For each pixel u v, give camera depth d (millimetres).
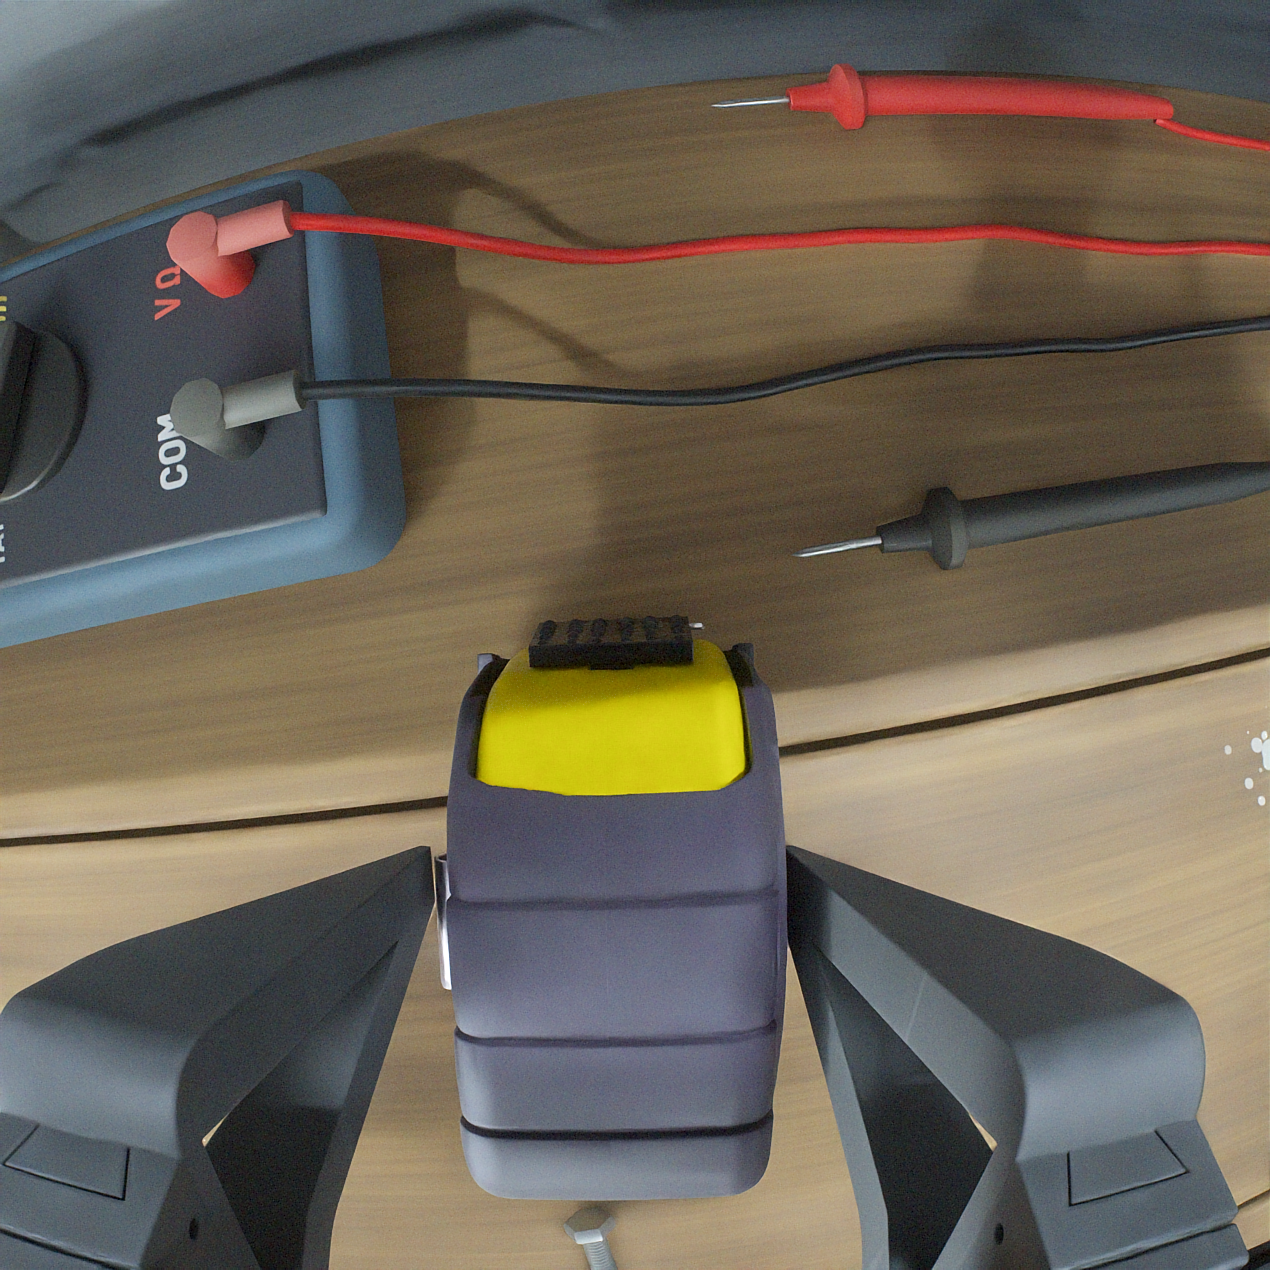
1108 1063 62
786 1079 192
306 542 173
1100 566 189
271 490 171
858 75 186
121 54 226
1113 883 186
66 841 218
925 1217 86
